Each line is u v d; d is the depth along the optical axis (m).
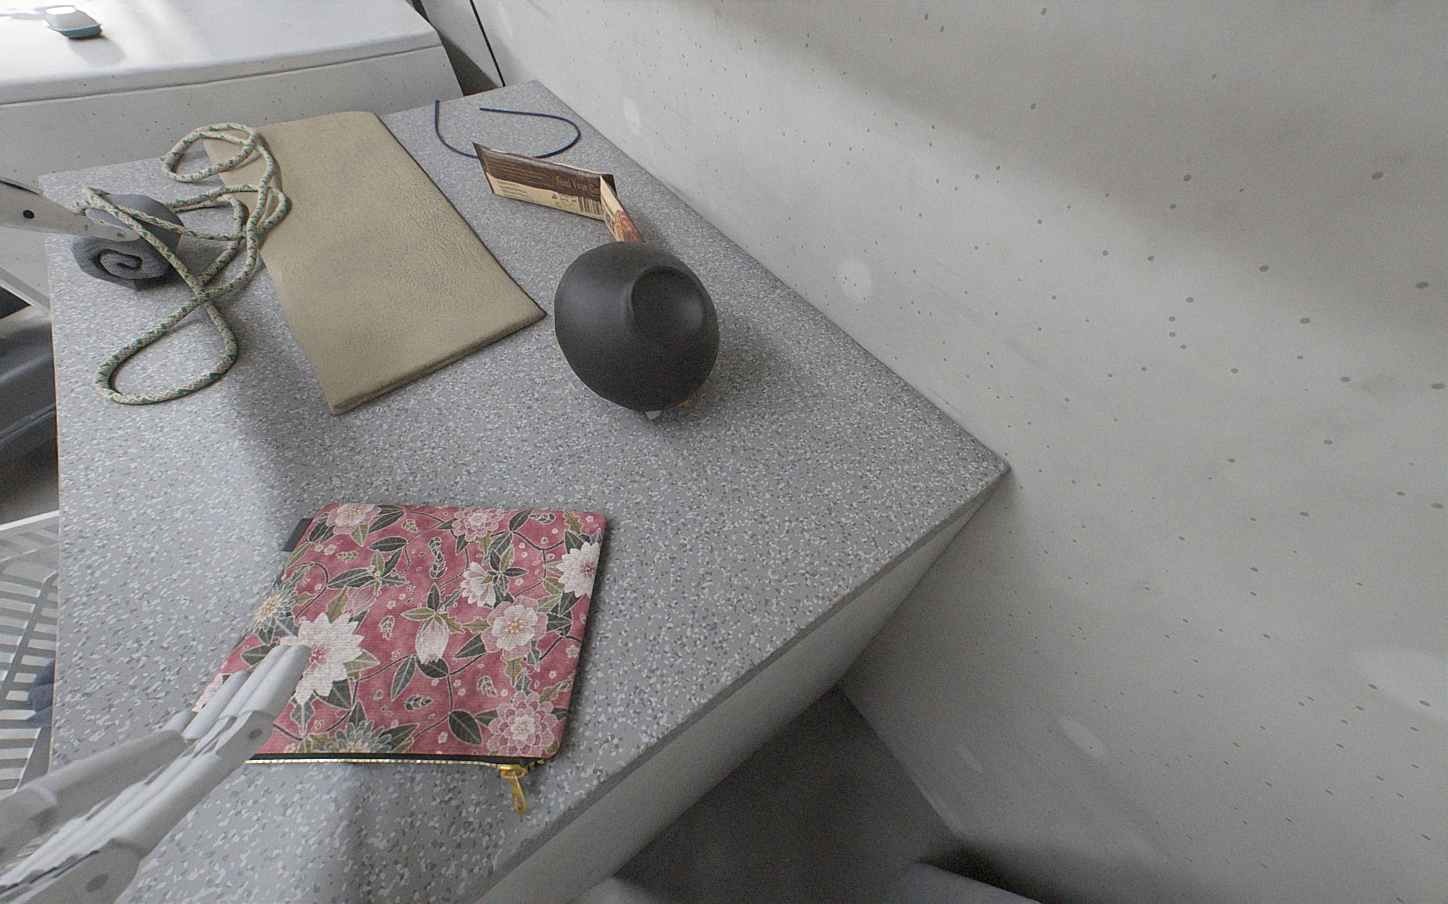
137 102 0.709
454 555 0.361
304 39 0.770
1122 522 0.368
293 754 0.298
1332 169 0.218
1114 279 0.295
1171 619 0.377
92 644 0.347
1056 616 0.471
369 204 0.627
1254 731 0.372
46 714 1.067
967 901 0.694
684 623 0.351
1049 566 0.447
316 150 0.697
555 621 0.337
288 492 0.409
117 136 0.719
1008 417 0.404
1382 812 0.336
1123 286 0.294
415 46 0.811
